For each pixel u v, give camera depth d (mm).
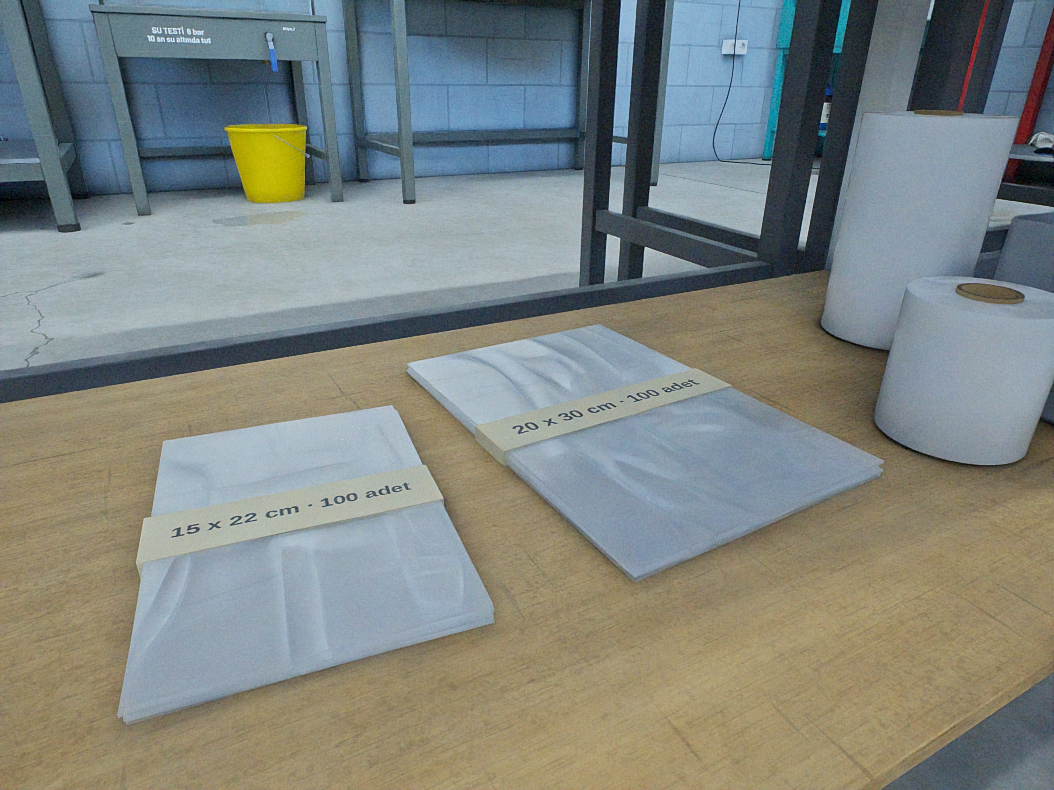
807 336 667
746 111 3981
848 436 481
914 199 573
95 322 1309
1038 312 411
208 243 1922
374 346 629
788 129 909
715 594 332
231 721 264
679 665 292
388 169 3131
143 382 550
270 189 2507
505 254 1846
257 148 2425
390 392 538
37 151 1928
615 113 3578
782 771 248
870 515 394
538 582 338
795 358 614
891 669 291
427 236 2040
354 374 570
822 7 838
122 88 2125
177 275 1617
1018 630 313
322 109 2429
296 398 526
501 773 246
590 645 301
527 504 400
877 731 263
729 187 3032
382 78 2971
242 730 260
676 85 3690
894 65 769
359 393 536
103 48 2066
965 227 576
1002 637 309
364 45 2888
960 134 544
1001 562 357
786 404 527
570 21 3275
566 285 1580
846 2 3398
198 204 2485
